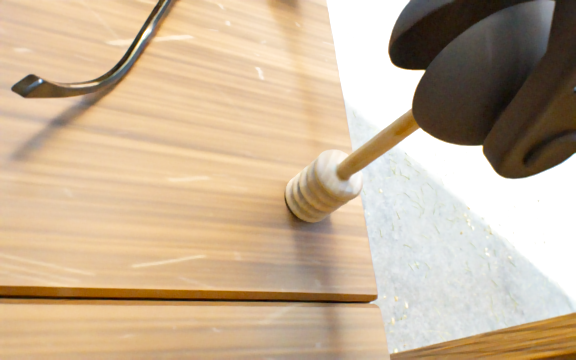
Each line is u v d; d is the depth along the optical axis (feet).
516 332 1.919
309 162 0.683
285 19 0.789
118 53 0.614
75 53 0.586
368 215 4.049
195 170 0.593
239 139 0.644
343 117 0.755
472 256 4.419
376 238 3.985
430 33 0.444
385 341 0.615
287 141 0.681
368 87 4.761
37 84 0.443
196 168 0.595
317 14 0.833
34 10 0.585
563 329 1.760
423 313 3.878
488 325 4.148
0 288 0.449
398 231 4.131
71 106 0.555
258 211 0.610
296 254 0.609
